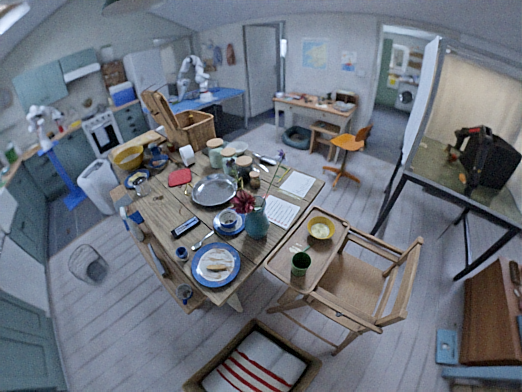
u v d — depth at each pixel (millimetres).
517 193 580
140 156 1188
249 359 727
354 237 757
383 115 4064
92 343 662
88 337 688
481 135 621
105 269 1151
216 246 726
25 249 815
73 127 1980
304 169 2382
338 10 1759
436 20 1076
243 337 909
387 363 617
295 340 881
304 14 2079
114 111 2409
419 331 719
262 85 3825
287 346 847
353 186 2065
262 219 692
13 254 638
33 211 1259
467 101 960
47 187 1761
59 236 1414
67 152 1962
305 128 2976
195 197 976
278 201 948
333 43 2089
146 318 951
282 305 867
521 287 371
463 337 523
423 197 1791
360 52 1935
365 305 621
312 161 2521
